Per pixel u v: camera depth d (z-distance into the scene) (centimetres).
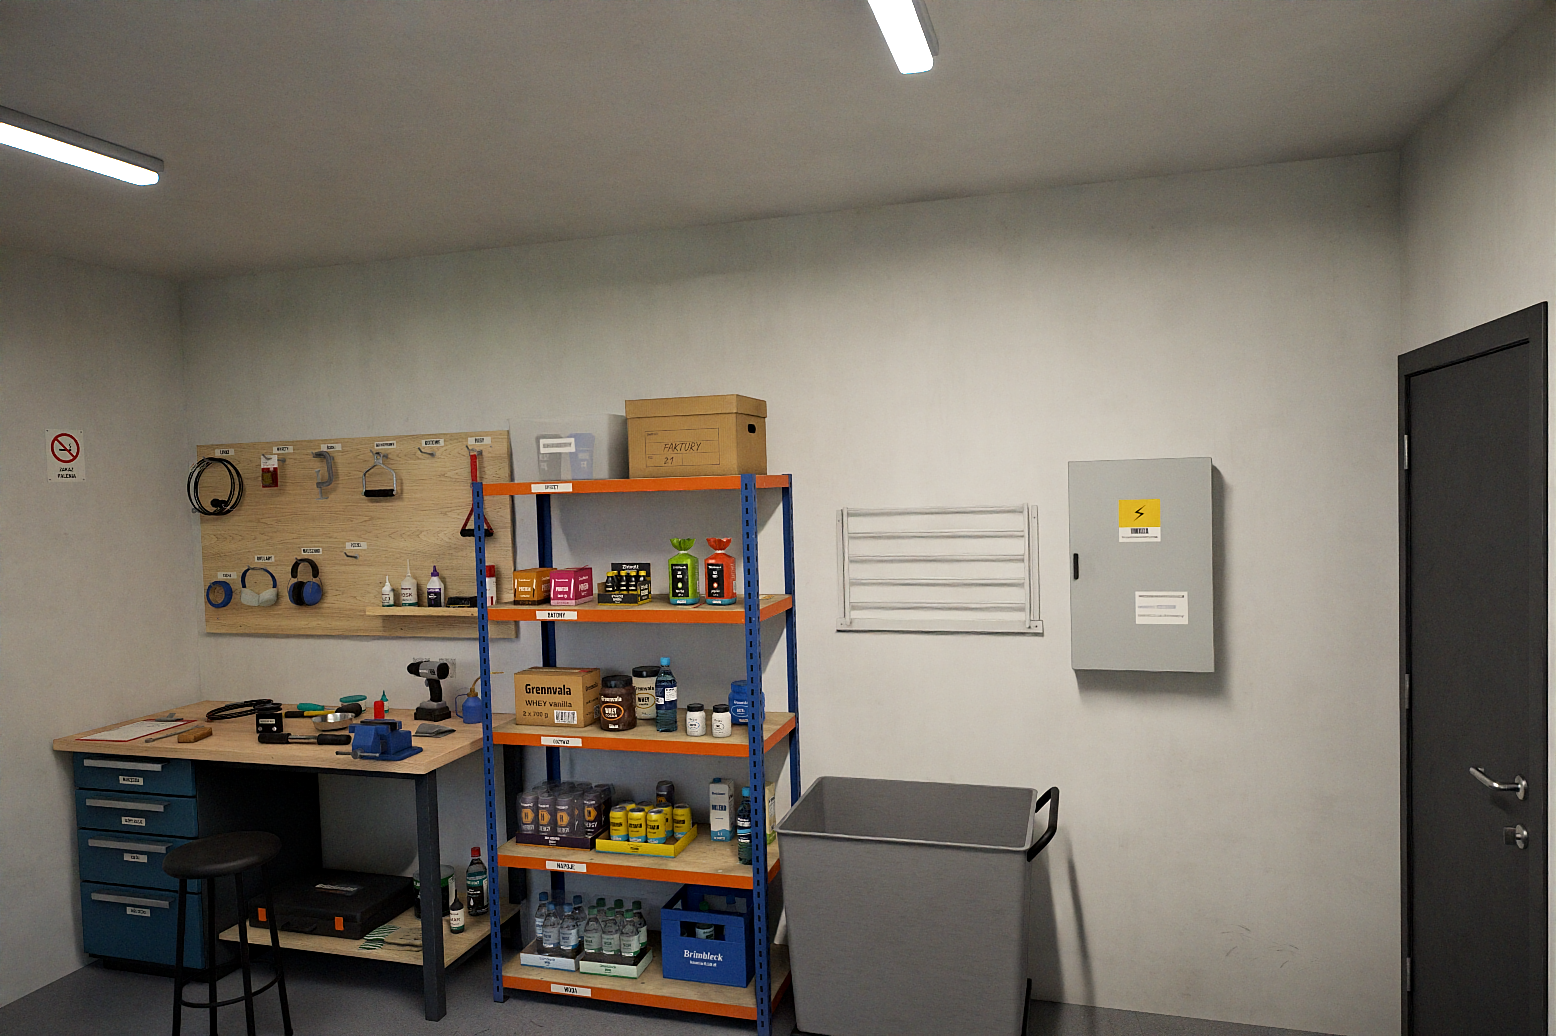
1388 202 299.7
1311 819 313.3
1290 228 307.5
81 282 388.4
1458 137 252.3
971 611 340.5
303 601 405.5
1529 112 212.6
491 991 356.4
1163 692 324.1
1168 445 320.3
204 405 429.8
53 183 293.0
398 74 223.8
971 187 324.1
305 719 392.8
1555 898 207.0
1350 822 310.2
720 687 367.9
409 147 271.3
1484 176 236.7
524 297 383.7
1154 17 206.6
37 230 342.8
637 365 371.5
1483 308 238.6
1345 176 302.6
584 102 243.2
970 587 340.3
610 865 333.7
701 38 210.2
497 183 305.3
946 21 205.6
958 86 240.0
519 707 352.2
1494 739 237.1
